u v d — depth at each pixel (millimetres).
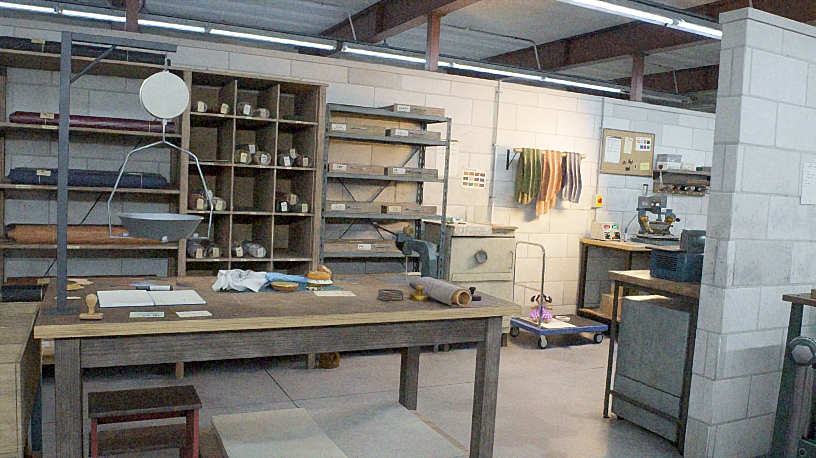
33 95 4031
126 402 2274
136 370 4144
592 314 5978
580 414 3805
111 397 2312
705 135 6766
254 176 4679
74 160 4176
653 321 3503
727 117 3011
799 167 3189
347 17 6849
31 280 3918
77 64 3781
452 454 2580
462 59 7038
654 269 3599
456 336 2477
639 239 5971
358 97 5009
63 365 1860
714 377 3053
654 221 6011
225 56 4539
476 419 2573
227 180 4183
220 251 4177
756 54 2961
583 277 6102
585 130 6033
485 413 2549
